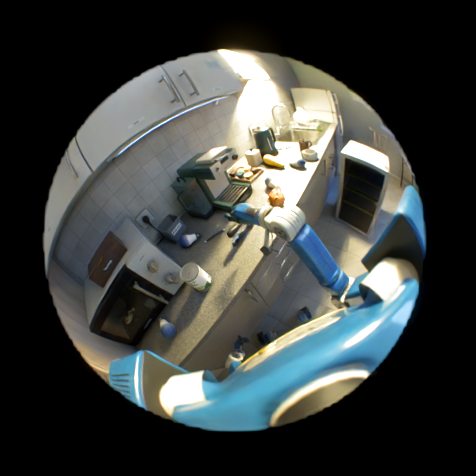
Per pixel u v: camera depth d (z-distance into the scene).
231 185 0.846
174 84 0.300
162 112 0.349
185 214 0.931
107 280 0.398
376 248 0.144
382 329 0.052
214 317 0.494
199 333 0.472
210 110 0.761
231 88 0.470
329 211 1.636
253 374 0.110
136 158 0.595
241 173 0.923
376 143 1.280
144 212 0.735
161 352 0.455
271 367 0.099
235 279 0.558
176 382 0.117
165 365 0.158
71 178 0.209
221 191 0.824
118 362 0.121
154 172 0.705
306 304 1.177
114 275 0.398
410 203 0.071
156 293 0.516
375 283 0.112
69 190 0.219
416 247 0.062
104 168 0.481
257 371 0.113
